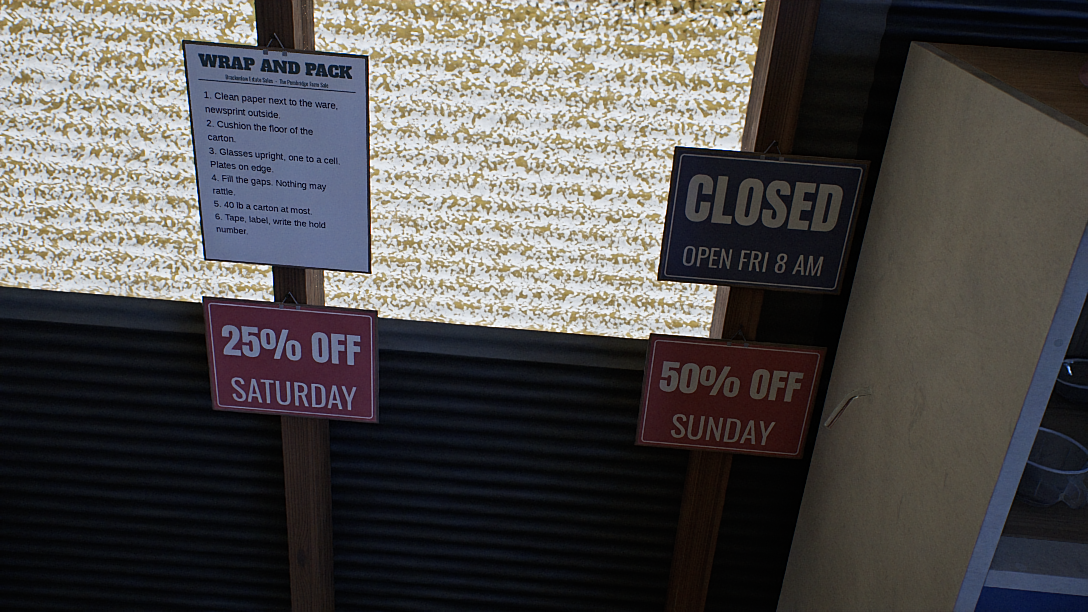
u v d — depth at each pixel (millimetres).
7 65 1230
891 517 1001
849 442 1155
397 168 1264
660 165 1243
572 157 1244
